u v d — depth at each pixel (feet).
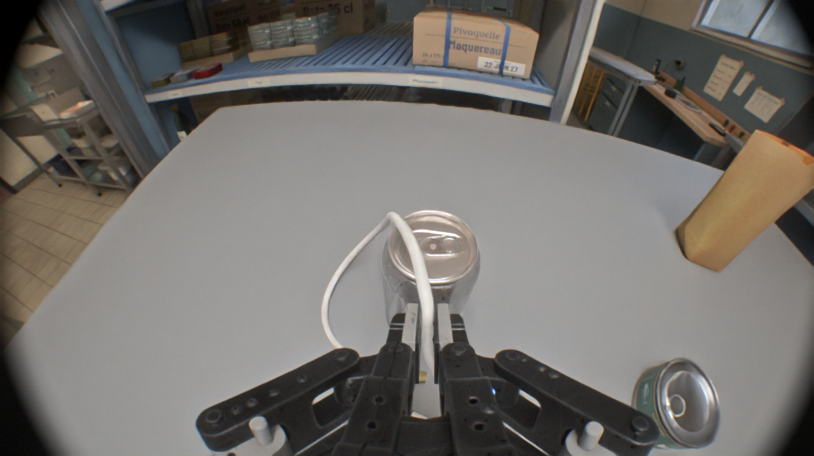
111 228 0.999
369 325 0.820
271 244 1.005
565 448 0.173
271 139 1.517
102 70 1.785
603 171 1.433
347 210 1.138
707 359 0.665
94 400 0.493
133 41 2.051
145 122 2.592
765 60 2.703
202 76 2.279
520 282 0.935
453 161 1.387
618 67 3.506
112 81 1.942
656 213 1.215
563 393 0.214
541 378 0.241
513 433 0.183
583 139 1.675
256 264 0.940
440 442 0.179
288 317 0.815
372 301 0.875
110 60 1.856
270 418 0.196
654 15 5.629
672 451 0.487
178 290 0.826
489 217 1.139
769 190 0.612
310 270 0.940
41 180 5.930
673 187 1.406
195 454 0.480
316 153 1.409
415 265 0.444
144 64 2.314
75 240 4.163
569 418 0.194
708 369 0.639
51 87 4.309
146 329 0.699
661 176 1.478
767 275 0.909
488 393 0.211
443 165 1.361
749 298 0.822
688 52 4.621
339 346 0.745
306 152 1.416
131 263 0.875
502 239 1.063
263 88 4.137
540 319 0.839
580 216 1.166
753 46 2.843
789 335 0.664
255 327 0.778
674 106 3.862
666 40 5.354
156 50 2.417
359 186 1.238
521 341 0.790
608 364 0.713
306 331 0.790
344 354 0.288
